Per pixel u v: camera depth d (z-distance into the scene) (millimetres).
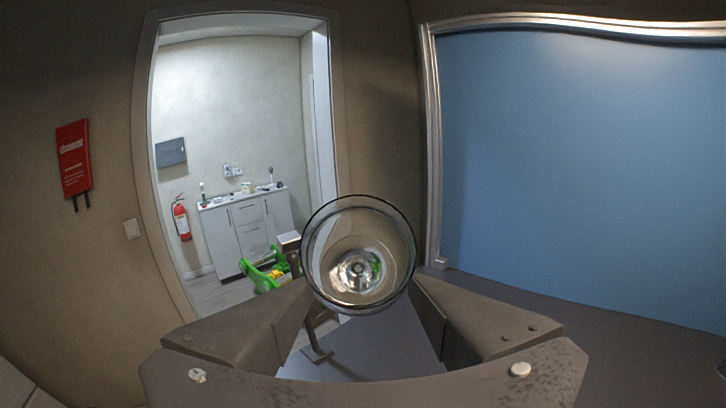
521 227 646
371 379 442
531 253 632
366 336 583
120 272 572
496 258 731
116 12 278
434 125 744
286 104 2719
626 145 315
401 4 1352
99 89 370
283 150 2831
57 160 275
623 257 362
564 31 345
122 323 544
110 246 535
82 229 410
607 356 251
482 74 608
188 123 1970
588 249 473
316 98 1261
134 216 630
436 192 806
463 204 784
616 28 189
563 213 531
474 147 705
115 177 537
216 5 620
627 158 322
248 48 2184
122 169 559
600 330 346
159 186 1863
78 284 369
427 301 119
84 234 419
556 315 498
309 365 483
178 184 2026
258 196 2326
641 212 301
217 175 2334
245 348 65
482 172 707
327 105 1200
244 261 1965
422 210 1884
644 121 240
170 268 759
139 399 496
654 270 253
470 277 795
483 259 769
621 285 362
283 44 2460
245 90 2329
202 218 1949
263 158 2678
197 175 2169
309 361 496
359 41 1207
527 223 629
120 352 494
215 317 84
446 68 686
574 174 482
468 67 631
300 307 135
